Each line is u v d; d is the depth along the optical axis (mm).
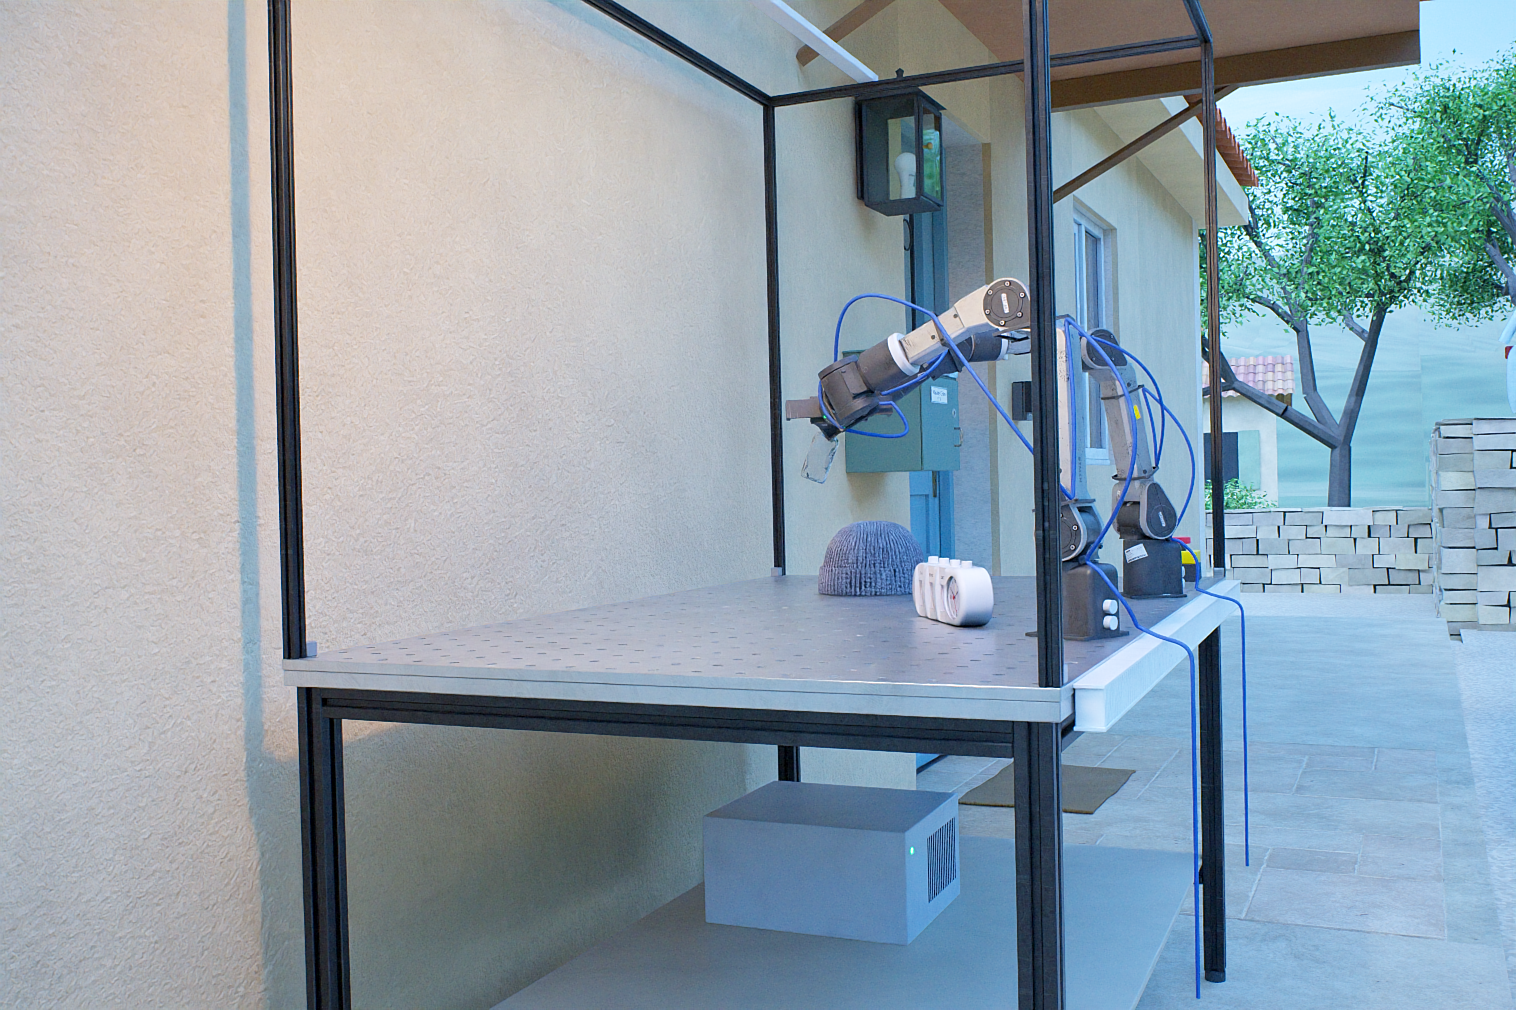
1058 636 1261
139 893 1564
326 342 1853
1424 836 3558
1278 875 3250
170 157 1624
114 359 1549
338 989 1651
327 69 1863
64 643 1484
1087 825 3776
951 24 4392
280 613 1769
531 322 2283
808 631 1808
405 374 1997
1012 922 2236
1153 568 2183
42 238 1469
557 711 1501
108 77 1547
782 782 2517
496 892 2167
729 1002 1918
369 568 1921
